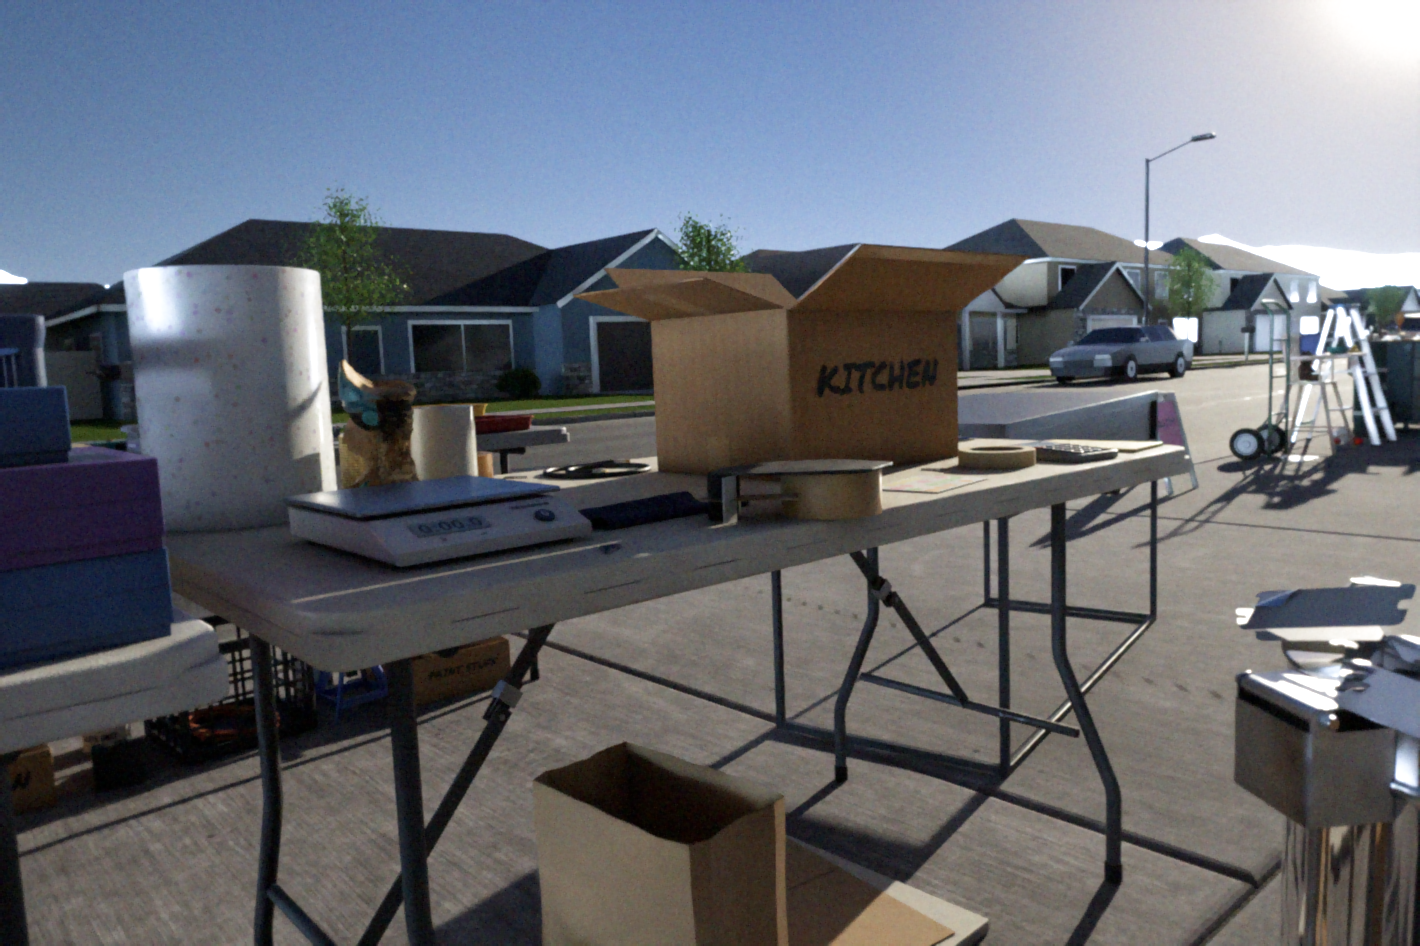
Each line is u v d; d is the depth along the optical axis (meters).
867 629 2.070
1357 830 0.837
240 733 2.495
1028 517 5.472
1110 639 3.141
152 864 1.927
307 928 1.217
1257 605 0.978
